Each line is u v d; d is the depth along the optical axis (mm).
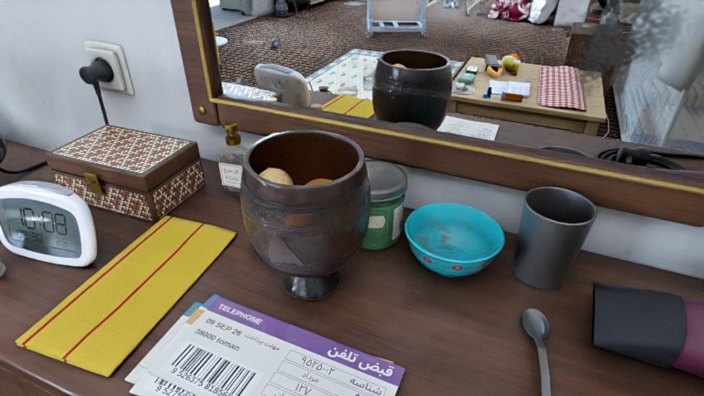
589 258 538
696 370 378
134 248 536
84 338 423
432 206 546
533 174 504
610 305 416
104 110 732
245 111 628
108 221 593
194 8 572
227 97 636
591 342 433
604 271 518
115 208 601
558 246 453
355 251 434
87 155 594
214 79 631
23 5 740
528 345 429
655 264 527
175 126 740
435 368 407
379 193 496
